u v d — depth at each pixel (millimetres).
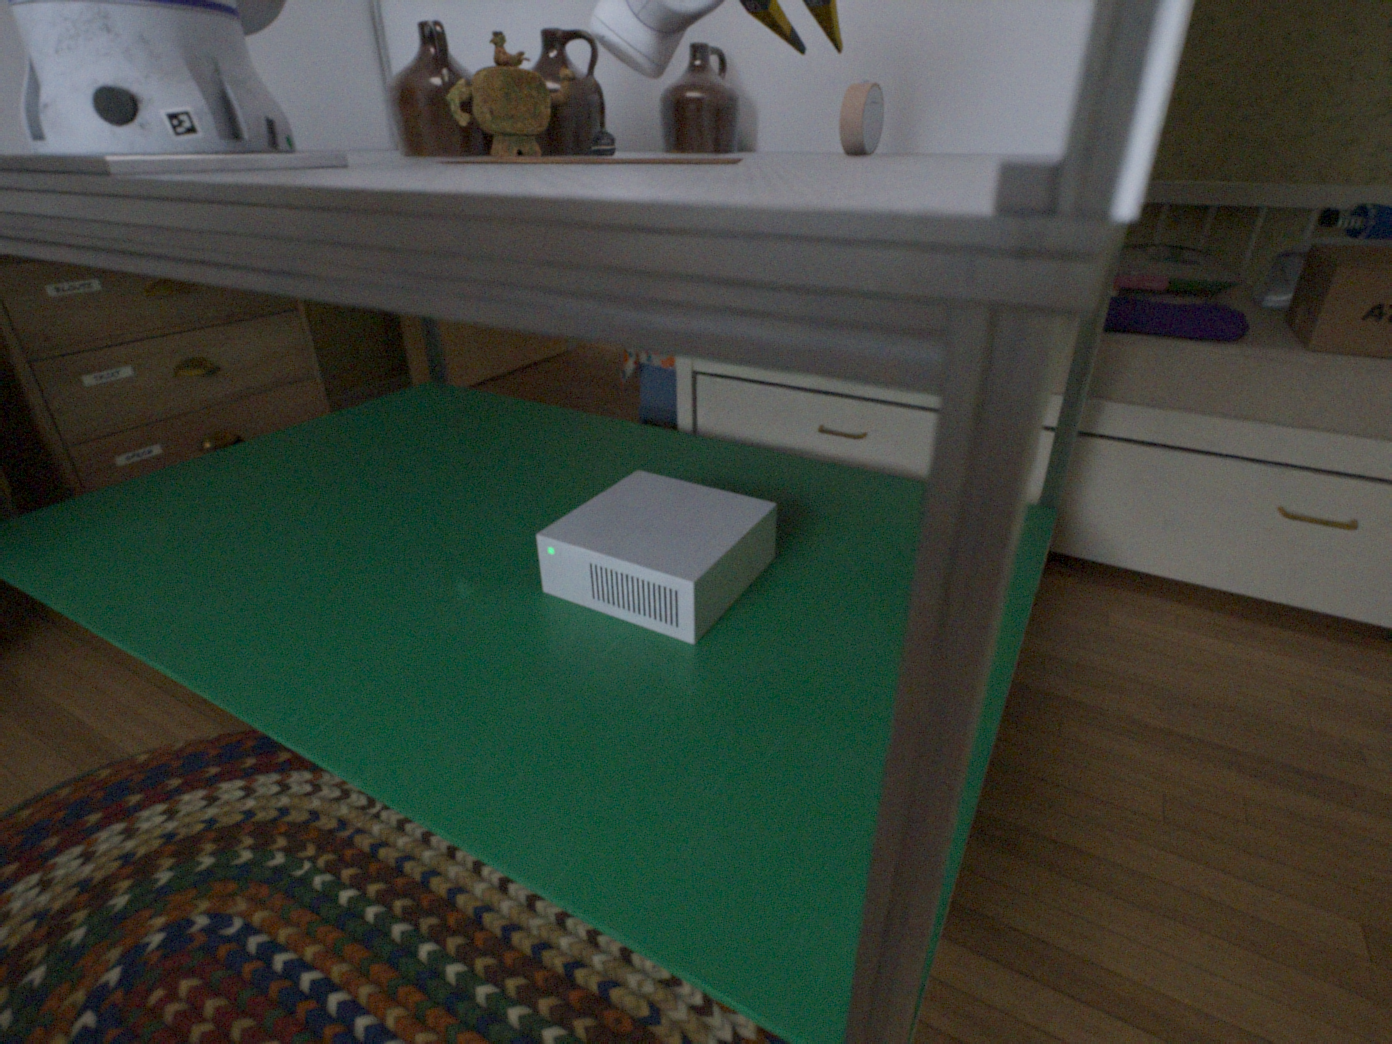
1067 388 1420
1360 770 1186
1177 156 2114
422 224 392
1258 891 995
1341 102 1908
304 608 1199
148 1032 831
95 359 1647
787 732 947
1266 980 890
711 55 1452
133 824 1084
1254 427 1452
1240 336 1477
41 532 1432
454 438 1883
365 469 1706
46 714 1303
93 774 1170
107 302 1643
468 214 372
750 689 1022
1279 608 1596
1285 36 1909
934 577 336
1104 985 885
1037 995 874
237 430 1958
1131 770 1186
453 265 406
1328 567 1484
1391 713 1304
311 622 1164
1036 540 1401
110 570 1305
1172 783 1162
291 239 452
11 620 1559
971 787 867
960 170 626
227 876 1008
